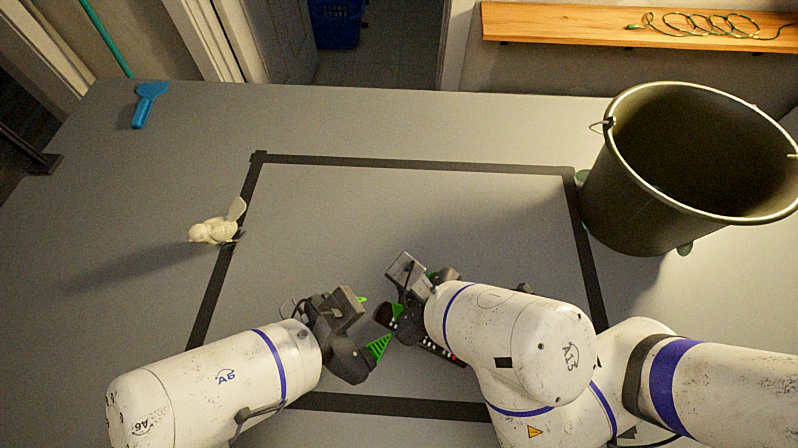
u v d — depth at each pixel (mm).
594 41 956
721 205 703
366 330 691
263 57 1585
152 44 1259
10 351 675
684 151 762
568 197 844
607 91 1279
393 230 802
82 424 614
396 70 2301
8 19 1092
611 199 681
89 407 627
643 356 390
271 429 608
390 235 796
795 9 1002
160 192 858
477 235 795
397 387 640
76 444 599
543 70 1227
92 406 628
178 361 351
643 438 599
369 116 983
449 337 432
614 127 712
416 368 656
